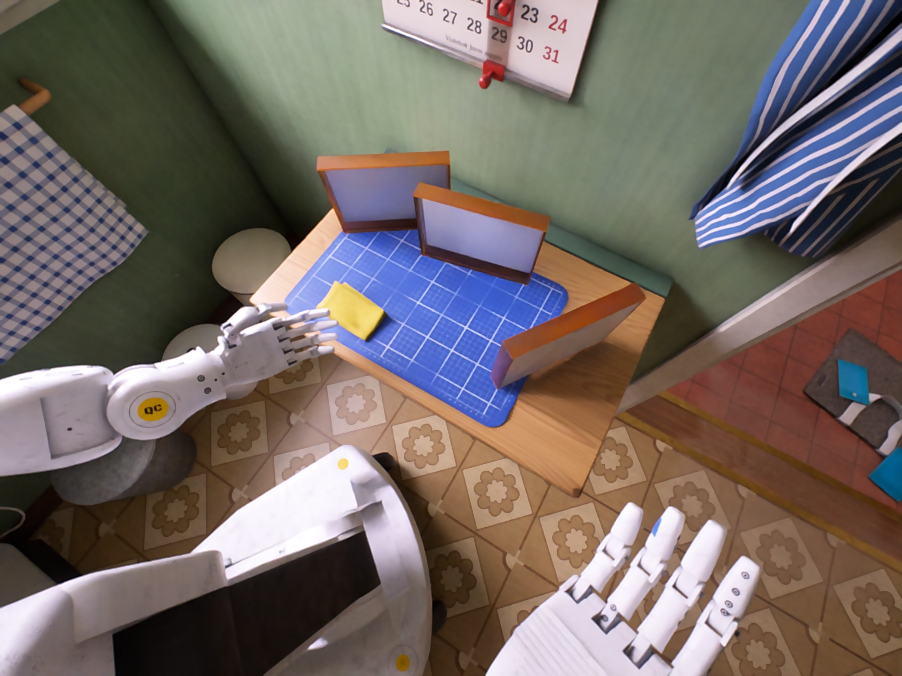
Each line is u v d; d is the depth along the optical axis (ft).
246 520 3.079
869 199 1.407
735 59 1.385
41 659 0.819
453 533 4.174
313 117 2.958
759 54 1.341
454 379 2.116
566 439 2.008
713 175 1.755
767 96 1.239
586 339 1.972
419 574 3.111
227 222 4.376
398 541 3.200
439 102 2.222
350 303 2.248
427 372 2.129
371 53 2.192
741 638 3.850
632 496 4.344
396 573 3.174
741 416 4.713
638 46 1.505
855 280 1.752
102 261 3.155
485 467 4.441
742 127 1.544
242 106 3.358
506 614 3.899
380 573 3.172
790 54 1.140
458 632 3.835
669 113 1.641
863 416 4.699
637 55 1.531
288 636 1.700
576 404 2.079
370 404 4.704
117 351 3.968
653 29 1.438
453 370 2.136
